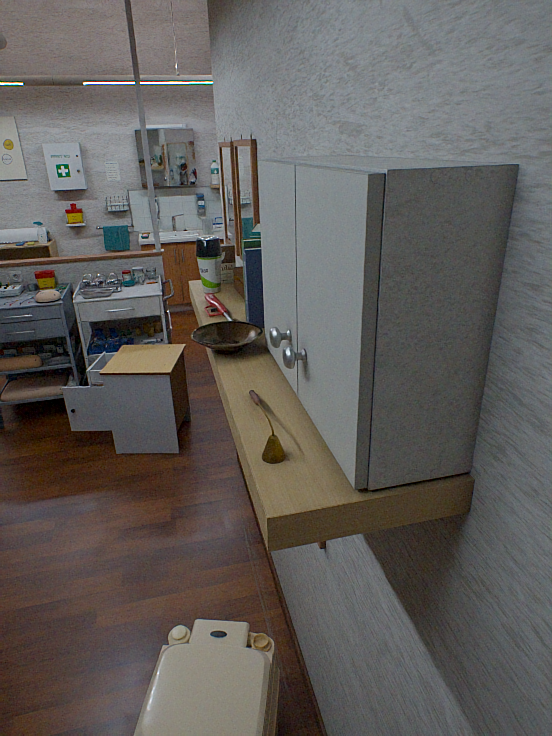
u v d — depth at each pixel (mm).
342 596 1247
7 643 2007
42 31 4940
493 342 546
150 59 5242
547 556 504
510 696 596
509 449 541
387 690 1011
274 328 790
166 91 5390
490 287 521
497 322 535
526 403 506
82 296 3387
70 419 3197
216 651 1498
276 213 794
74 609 2146
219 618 2086
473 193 476
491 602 611
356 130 826
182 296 5819
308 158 766
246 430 730
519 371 511
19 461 3173
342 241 528
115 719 1730
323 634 1496
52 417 3679
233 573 2301
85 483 2947
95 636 2025
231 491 2842
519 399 516
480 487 604
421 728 866
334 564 1282
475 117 529
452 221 482
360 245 483
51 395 3593
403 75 661
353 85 816
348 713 1327
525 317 493
